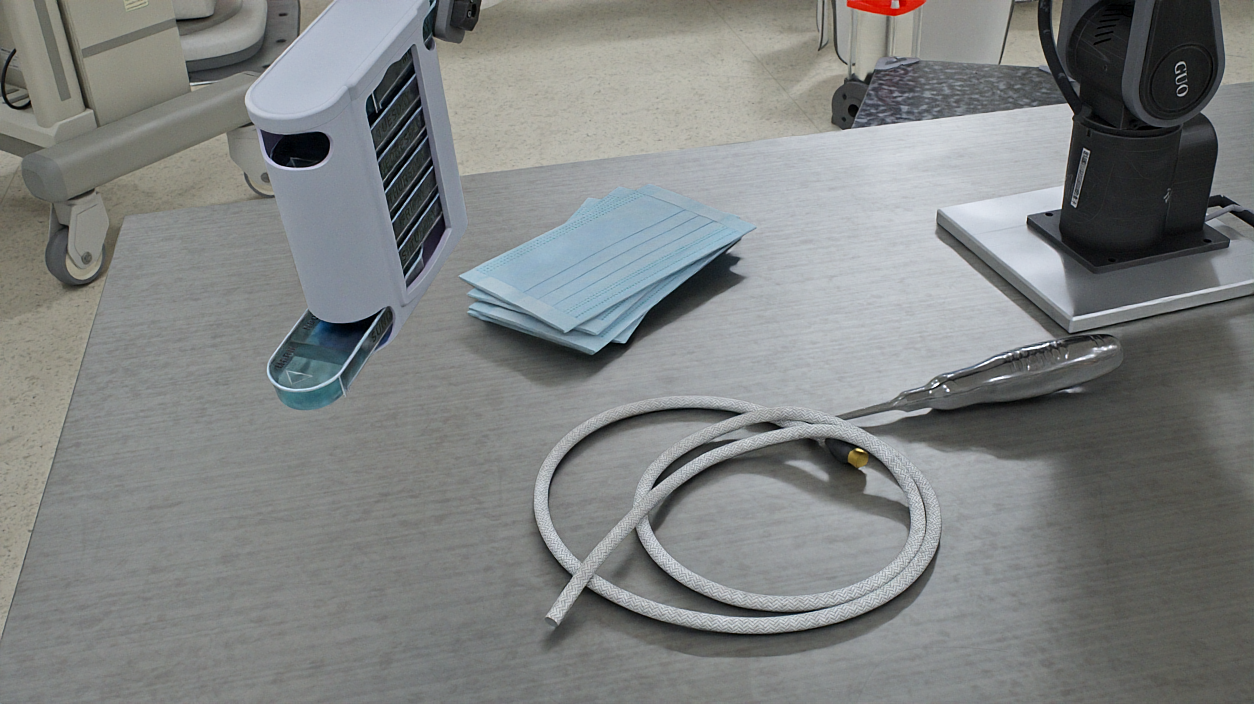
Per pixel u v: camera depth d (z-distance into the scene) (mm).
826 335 799
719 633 586
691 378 764
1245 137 1027
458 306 847
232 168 3327
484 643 587
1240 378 742
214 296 872
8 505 2170
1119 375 750
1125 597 596
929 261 874
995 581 608
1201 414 714
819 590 608
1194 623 580
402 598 614
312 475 698
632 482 682
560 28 4180
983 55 3518
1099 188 824
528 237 928
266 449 720
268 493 687
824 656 572
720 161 1027
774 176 999
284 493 686
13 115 2831
